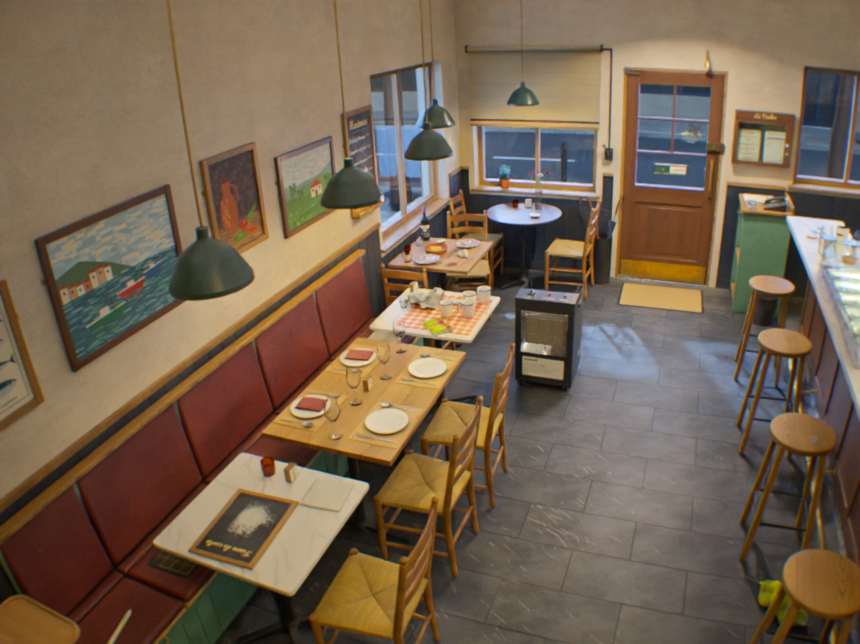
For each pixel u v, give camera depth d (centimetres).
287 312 388.7
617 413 444.4
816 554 219.4
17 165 216.8
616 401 457.9
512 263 698.4
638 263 647.6
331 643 266.2
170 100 287.2
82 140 243.8
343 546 346.1
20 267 224.5
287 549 244.7
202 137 312.0
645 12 545.6
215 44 309.5
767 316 539.6
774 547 318.5
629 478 381.9
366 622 246.4
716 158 576.2
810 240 423.3
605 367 501.5
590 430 429.0
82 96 239.9
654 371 491.2
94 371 265.2
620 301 607.4
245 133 343.4
